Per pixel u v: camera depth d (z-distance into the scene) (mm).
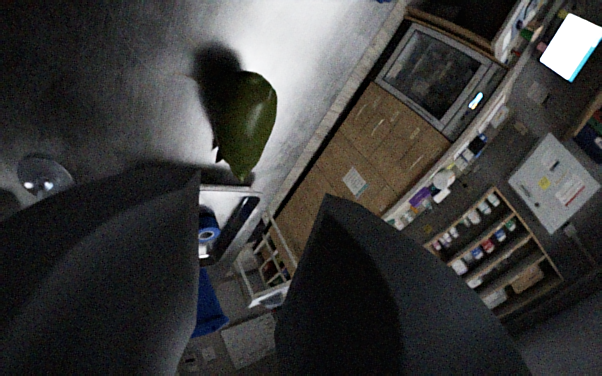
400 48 1225
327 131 1795
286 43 191
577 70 514
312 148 1878
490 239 1085
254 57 188
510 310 801
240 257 3124
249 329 3024
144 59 135
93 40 97
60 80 97
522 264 863
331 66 239
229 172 296
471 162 1304
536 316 711
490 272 1110
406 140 1239
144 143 192
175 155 226
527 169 818
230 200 347
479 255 1106
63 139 129
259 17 158
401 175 1270
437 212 1544
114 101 143
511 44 773
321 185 1847
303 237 2030
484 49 813
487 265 1039
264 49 186
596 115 421
